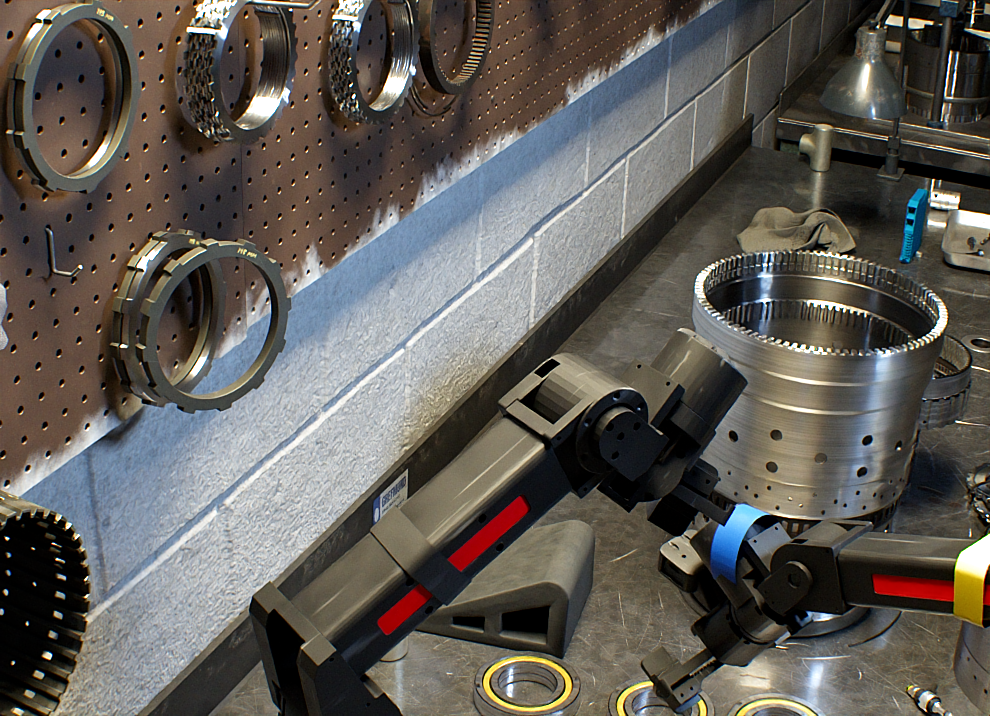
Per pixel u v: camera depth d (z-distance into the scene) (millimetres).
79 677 1294
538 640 1622
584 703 1550
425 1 1533
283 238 1416
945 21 3328
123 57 1095
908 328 1665
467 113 1756
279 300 1252
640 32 2310
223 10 1172
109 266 1166
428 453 1911
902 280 1661
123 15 1111
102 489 1272
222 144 1282
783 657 1627
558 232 2236
